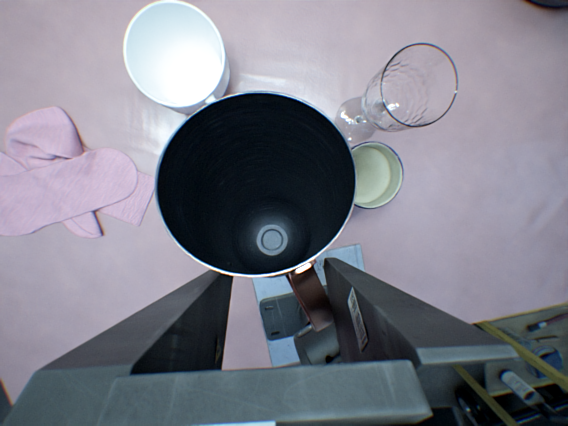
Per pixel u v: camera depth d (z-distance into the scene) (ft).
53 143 1.121
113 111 1.218
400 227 1.388
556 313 3.689
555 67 1.304
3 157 1.205
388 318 0.198
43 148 1.099
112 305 1.364
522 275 1.474
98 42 1.170
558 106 1.335
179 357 0.218
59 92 1.193
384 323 0.201
